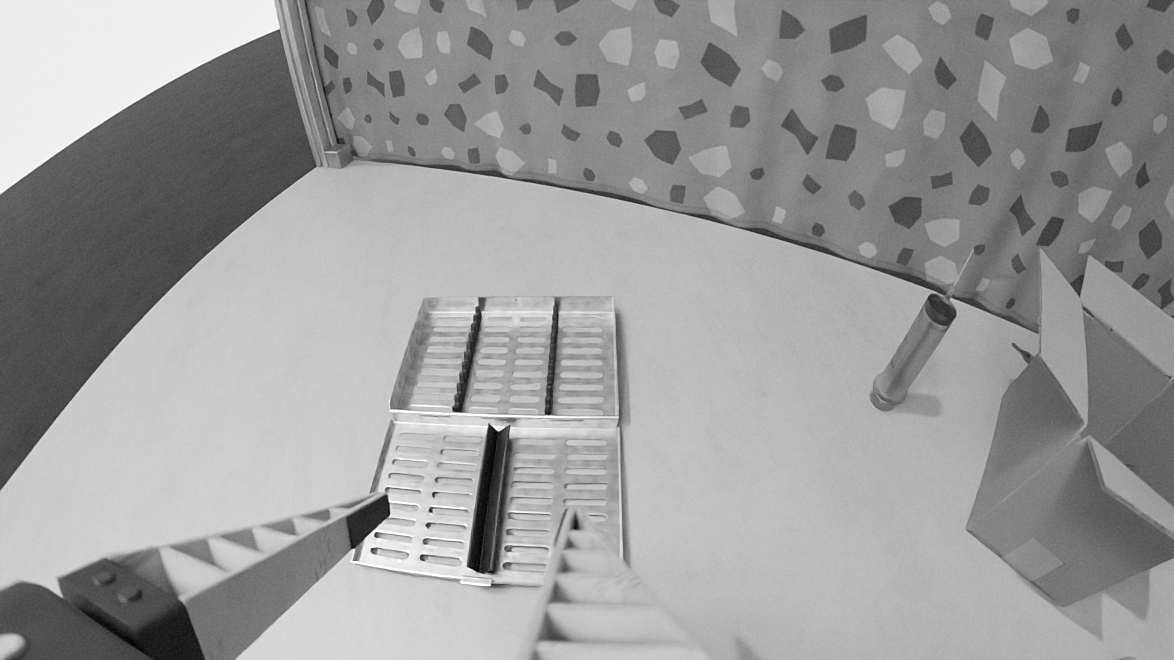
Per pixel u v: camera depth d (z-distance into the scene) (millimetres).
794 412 412
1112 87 237
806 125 482
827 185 526
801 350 464
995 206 416
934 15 313
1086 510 197
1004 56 303
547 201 659
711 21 441
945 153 418
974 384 420
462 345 474
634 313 503
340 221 651
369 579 310
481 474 358
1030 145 343
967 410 397
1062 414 231
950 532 310
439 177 725
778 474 370
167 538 304
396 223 636
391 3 549
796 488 360
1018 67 298
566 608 73
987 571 276
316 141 753
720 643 278
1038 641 217
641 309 507
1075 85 268
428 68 628
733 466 378
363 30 600
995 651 225
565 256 571
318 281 554
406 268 564
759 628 283
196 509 331
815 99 453
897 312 502
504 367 454
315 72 670
